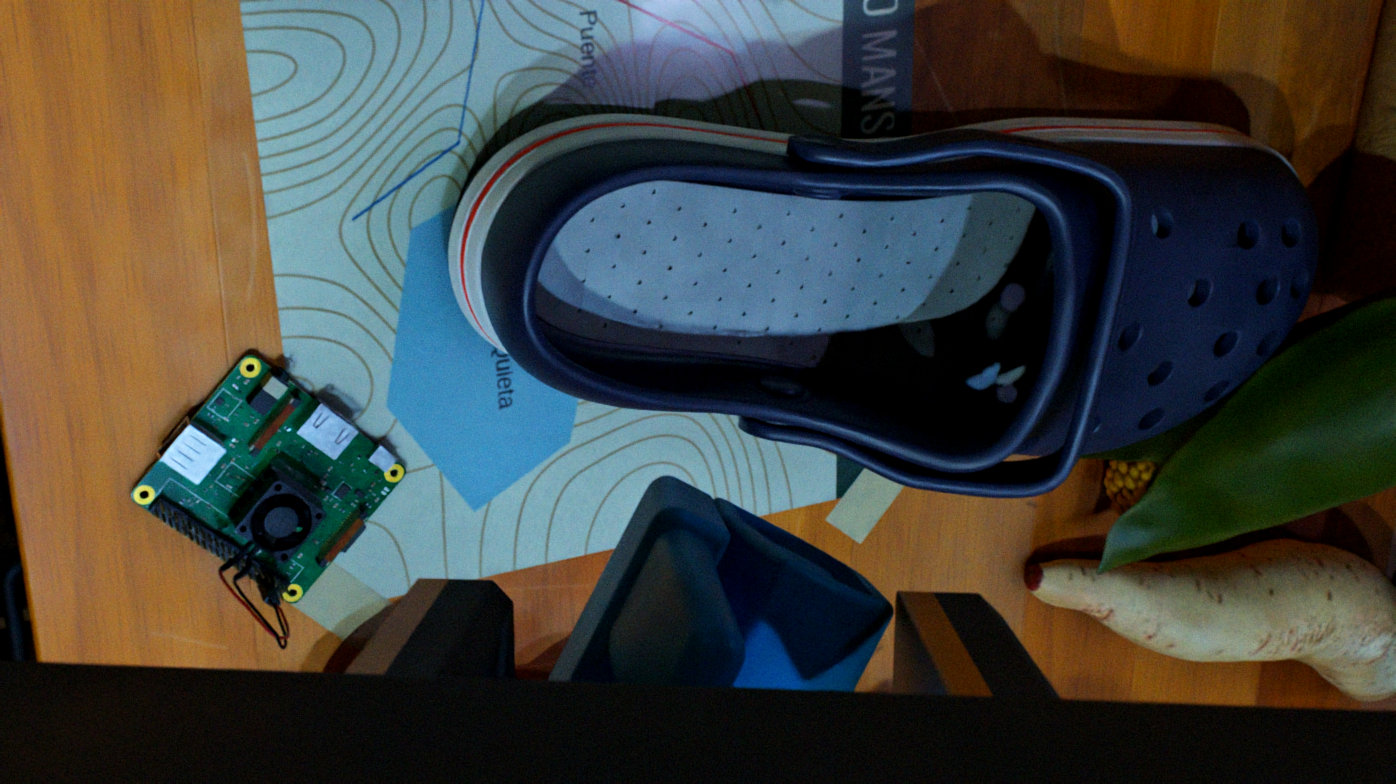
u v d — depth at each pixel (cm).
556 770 7.1
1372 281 55.3
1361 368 48.8
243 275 44.7
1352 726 7.3
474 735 7.4
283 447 46.5
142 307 44.1
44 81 41.3
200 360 45.2
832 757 7.1
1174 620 56.7
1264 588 57.1
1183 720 7.4
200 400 45.6
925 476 45.4
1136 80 52.1
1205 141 49.7
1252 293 48.6
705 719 7.5
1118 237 42.9
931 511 55.5
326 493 47.5
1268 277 48.6
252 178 43.9
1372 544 63.1
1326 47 54.1
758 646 13.3
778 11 47.1
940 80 49.8
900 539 55.4
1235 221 47.4
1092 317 45.1
